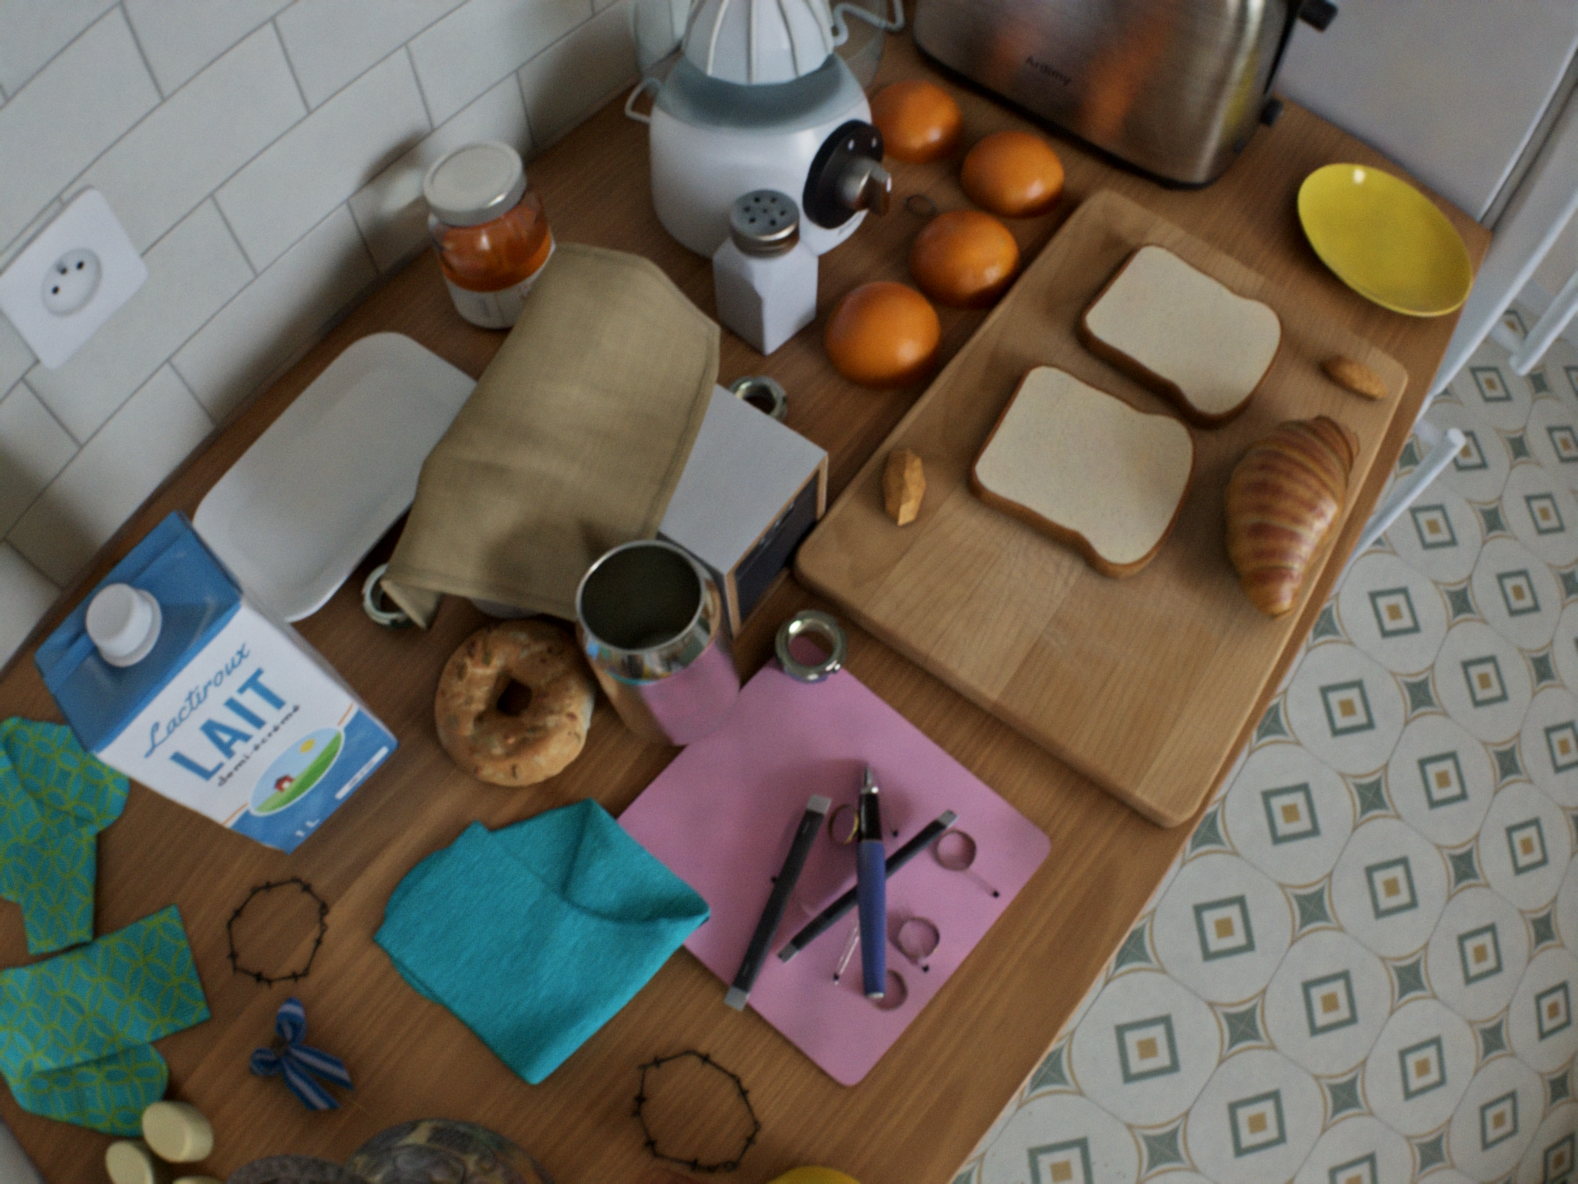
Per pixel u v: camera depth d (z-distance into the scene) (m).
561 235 0.694
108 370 0.522
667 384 0.536
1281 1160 1.223
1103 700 0.538
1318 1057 1.283
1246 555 0.539
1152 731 0.531
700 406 0.535
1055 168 0.694
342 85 0.549
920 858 0.521
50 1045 0.451
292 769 0.469
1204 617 0.558
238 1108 0.458
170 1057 0.465
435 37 0.584
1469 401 1.751
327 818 0.527
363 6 0.522
